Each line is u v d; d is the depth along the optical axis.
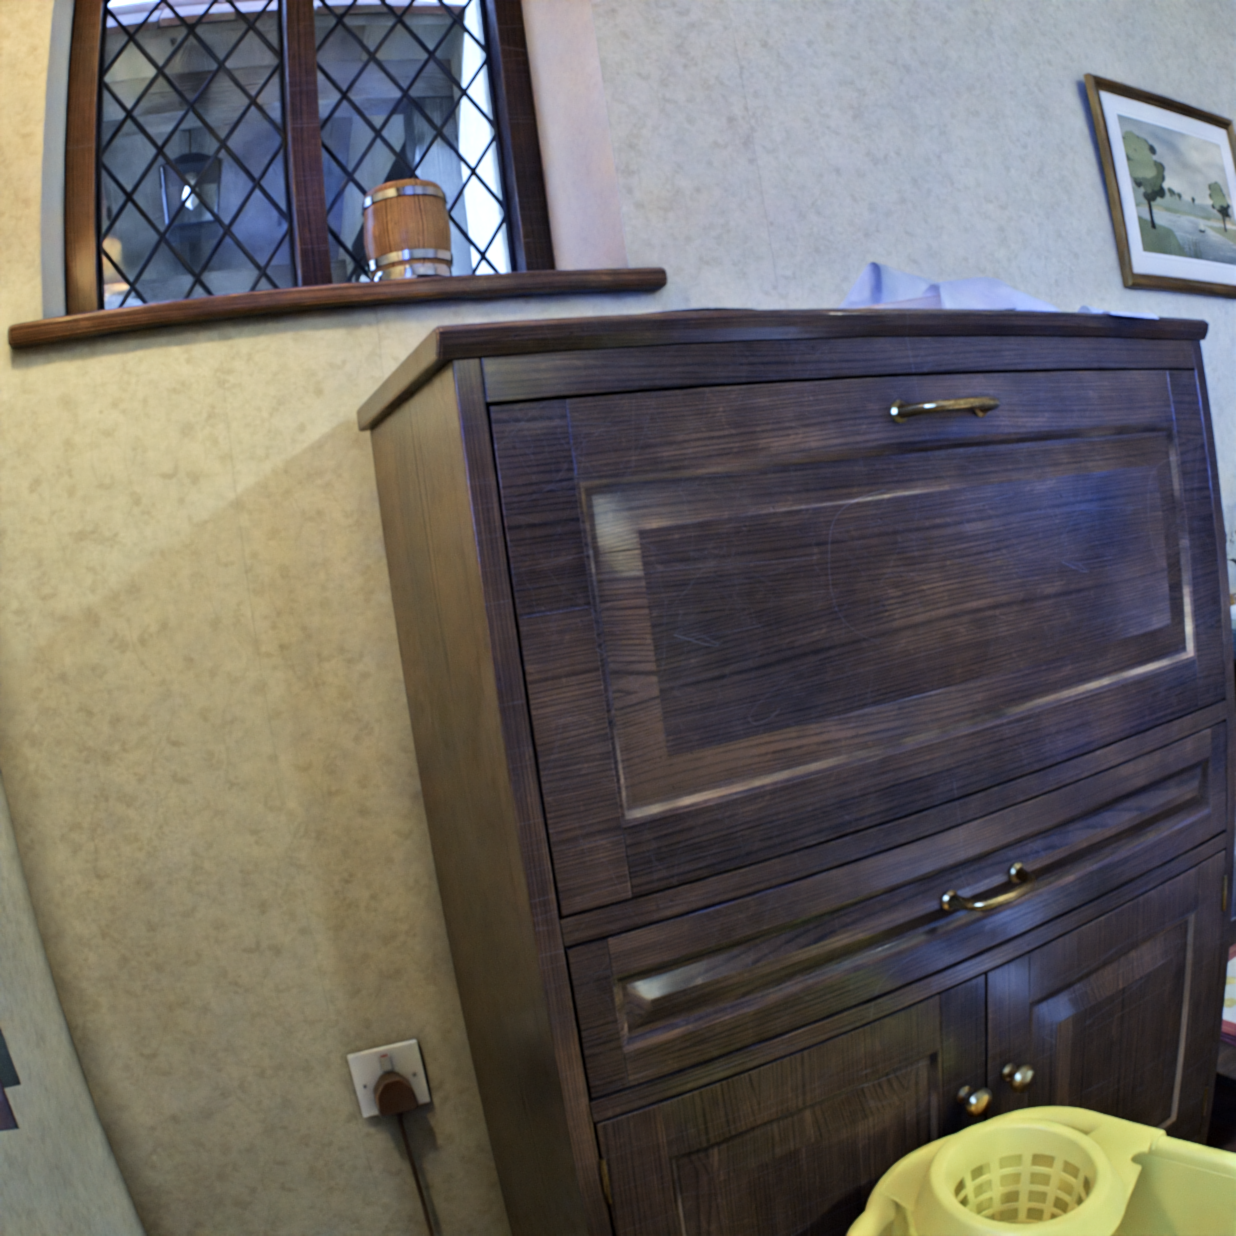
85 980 1.003
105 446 1.012
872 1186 0.912
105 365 1.009
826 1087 0.882
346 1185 1.115
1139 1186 0.803
